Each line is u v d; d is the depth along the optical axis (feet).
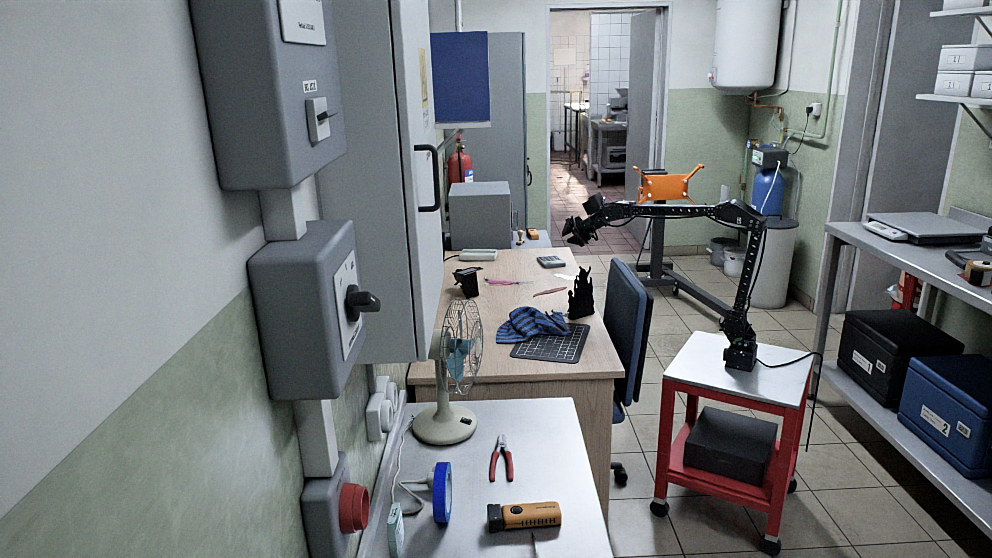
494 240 10.212
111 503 1.368
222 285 1.997
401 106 2.990
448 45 7.199
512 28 15.369
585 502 4.234
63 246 1.247
